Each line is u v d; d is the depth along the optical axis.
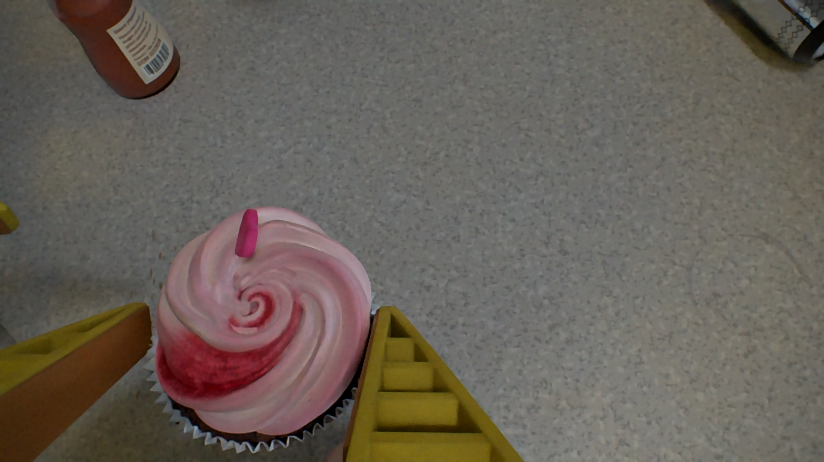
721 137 0.393
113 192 0.417
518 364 0.346
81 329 0.146
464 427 0.102
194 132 0.431
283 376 0.139
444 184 0.397
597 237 0.373
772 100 0.401
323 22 0.462
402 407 0.106
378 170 0.406
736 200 0.375
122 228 0.405
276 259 0.152
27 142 0.441
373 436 0.092
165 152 0.427
